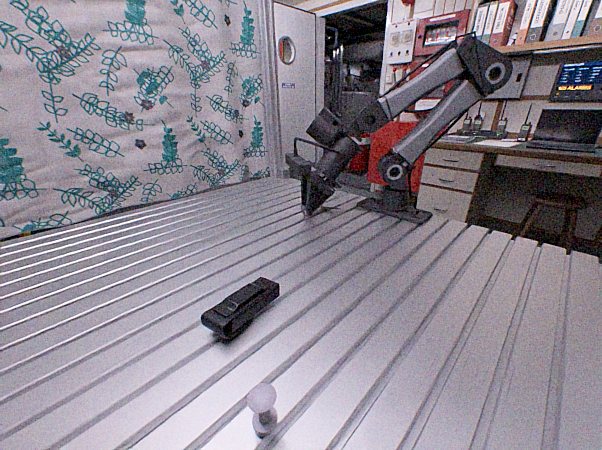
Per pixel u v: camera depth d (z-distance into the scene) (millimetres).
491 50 509
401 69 2629
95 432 238
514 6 1873
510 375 285
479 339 328
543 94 1994
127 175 725
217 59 792
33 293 412
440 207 2148
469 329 357
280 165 1023
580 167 1522
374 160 2892
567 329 341
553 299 393
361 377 283
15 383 280
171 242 559
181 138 778
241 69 871
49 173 592
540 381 279
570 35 1666
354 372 289
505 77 526
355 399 263
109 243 564
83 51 594
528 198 2258
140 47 646
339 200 789
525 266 471
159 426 242
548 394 267
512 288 416
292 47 2935
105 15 597
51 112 575
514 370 290
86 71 607
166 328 346
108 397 266
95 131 652
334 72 3633
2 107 520
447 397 264
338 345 321
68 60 582
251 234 590
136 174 737
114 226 638
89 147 648
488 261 486
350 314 367
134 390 273
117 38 620
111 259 499
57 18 553
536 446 227
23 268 478
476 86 549
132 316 366
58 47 564
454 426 240
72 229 619
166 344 334
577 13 1616
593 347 316
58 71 572
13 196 575
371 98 4862
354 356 307
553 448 230
